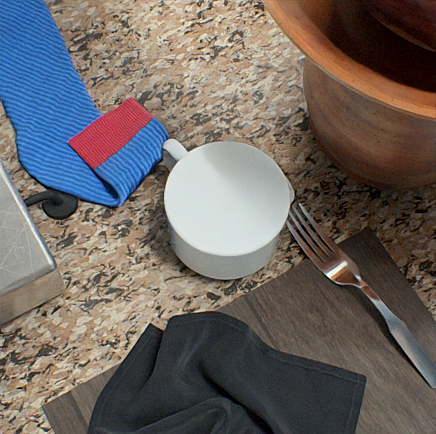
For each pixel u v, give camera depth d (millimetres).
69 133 825
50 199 778
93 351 752
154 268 782
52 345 753
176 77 858
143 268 781
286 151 830
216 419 715
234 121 841
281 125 841
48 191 778
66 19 880
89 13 883
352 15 676
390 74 653
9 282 700
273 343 758
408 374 751
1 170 737
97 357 750
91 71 858
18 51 858
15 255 708
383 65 659
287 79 861
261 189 735
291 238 797
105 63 862
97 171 804
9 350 750
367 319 768
